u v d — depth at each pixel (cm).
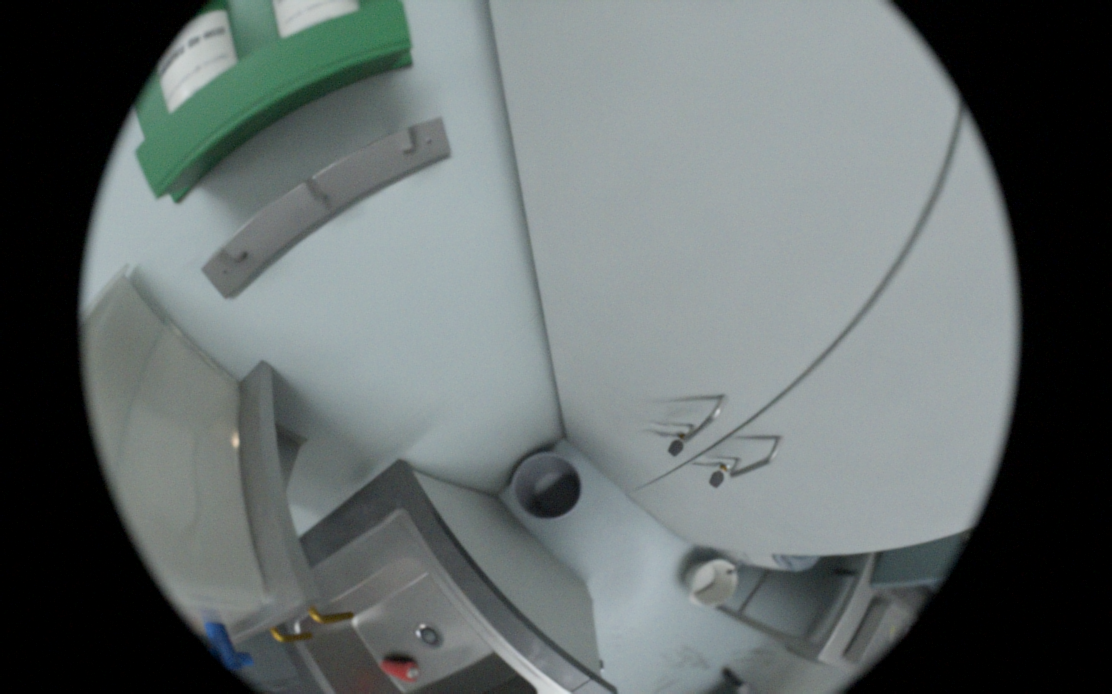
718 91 11.4
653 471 63.2
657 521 104.3
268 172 15.1
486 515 78.5
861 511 14.6
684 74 12.1
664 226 22.4
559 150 25.4
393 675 23.0
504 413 77.2
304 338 27.0
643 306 31.3
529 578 55.2
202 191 9.8
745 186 14.5
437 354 47.0
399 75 19.0
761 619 54.4
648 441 53.9
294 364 27.0
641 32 11.4
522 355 67.4
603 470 110.3
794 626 42.6
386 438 47.3
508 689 24.2
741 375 24.7
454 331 47.2
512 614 30.9
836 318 13.4
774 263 16.0
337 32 8.1
